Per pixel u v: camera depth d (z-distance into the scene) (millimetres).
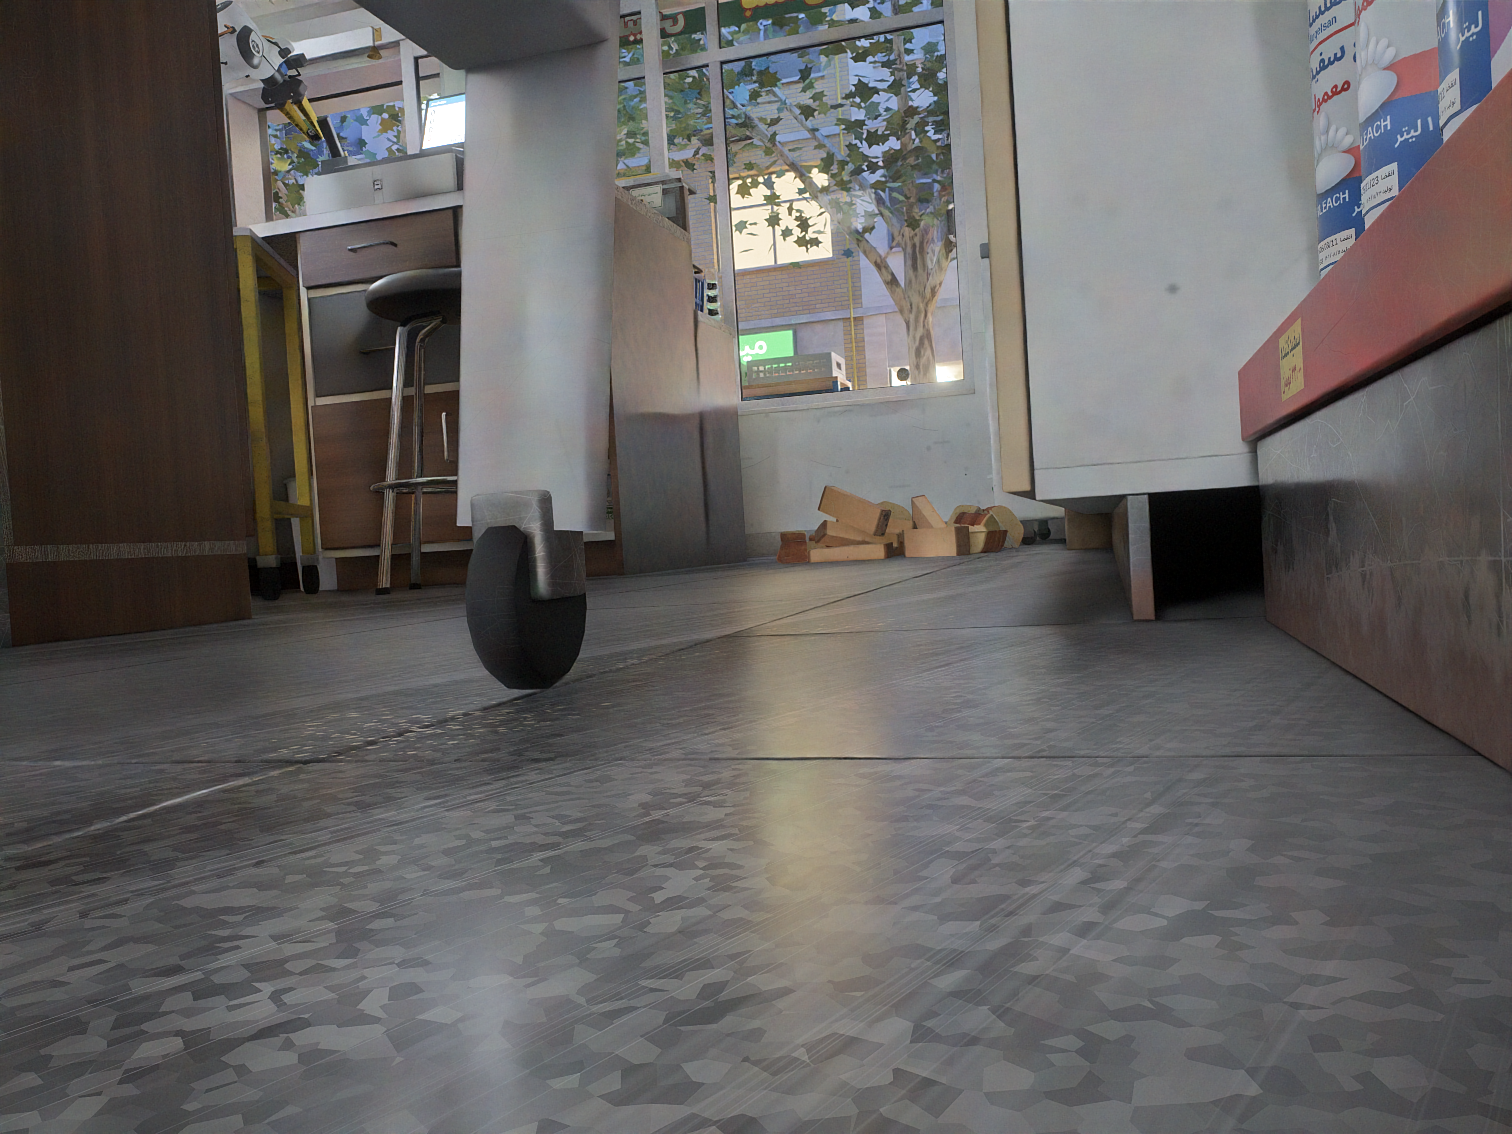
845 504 2821
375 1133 124
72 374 1260
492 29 454
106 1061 147
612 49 485
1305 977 149
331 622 1276
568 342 483
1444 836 208
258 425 2380
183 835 271
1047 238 683
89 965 184
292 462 3586
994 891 192
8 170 1198
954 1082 127
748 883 205
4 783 359
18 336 1200
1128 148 668
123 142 1344
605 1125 122
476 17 443
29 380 1209
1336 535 424
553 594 486
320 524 2877
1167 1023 138
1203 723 336
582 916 193
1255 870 195
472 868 227
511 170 487
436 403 2770
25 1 1228
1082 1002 146
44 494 1220
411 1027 151
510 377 492
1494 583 253
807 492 4592
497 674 484
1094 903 183
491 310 493
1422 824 216
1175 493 739
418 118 4949
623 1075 134
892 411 4483
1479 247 232
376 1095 132
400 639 922
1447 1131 111
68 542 1245
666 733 377
